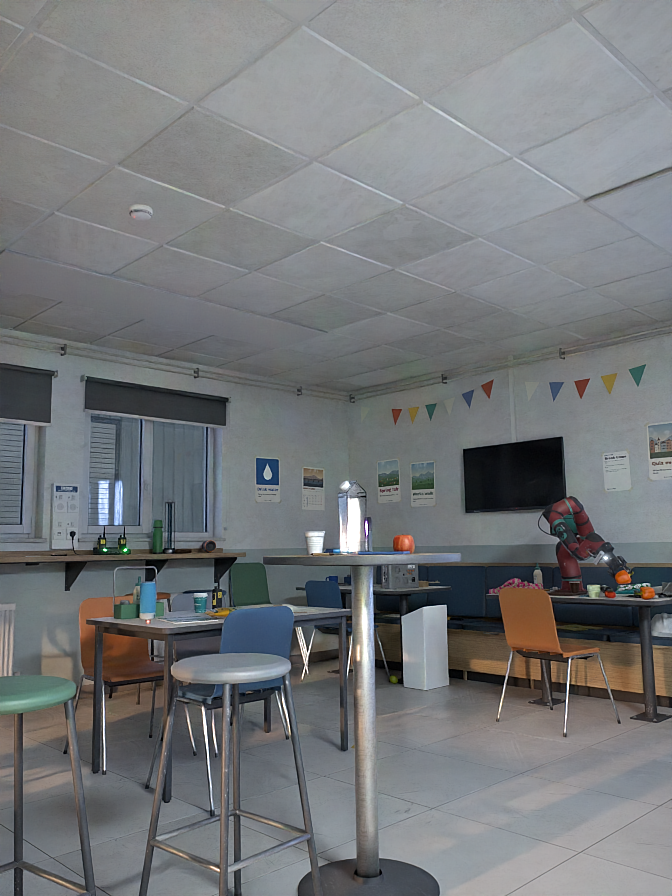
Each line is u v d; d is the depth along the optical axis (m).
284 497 7.213
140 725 4.711
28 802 3.294
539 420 6.294
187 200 3.552
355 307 5.172
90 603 4.255
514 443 6.355
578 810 3.084
